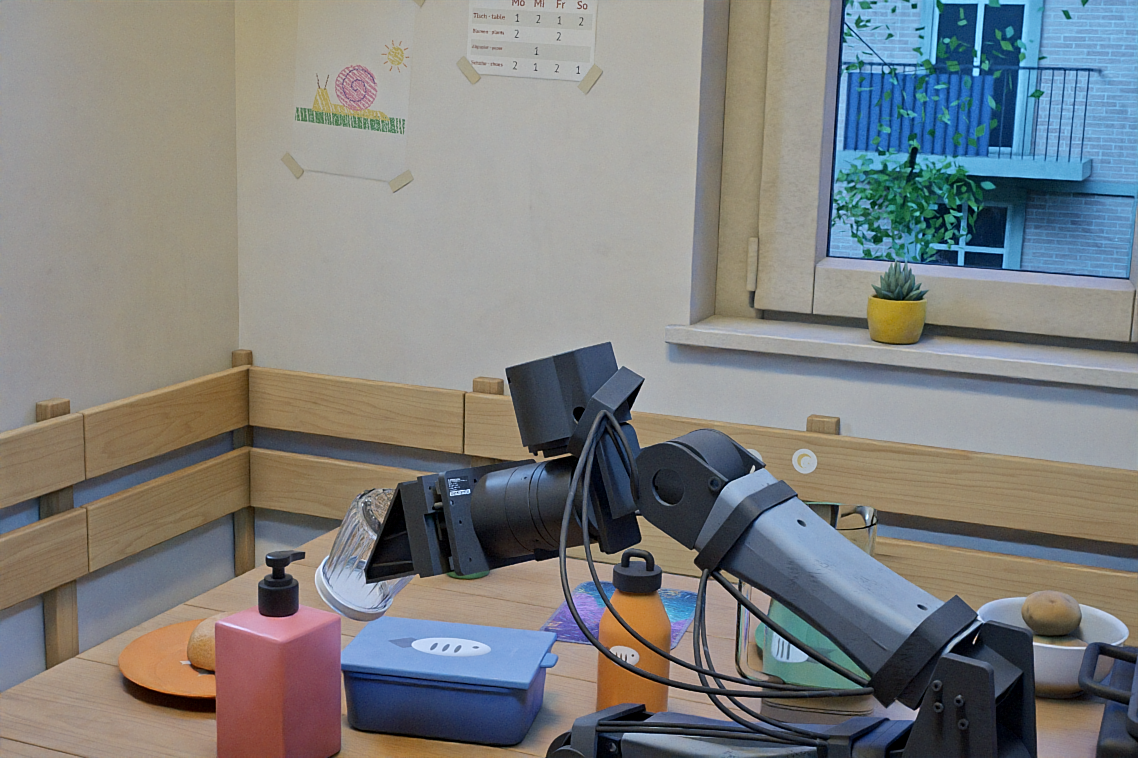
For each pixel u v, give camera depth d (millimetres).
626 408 1043
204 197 2489
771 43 2282
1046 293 2192
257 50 2507
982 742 873
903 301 2164
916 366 2152
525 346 2412
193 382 2430
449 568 1079
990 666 871
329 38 2451
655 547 2328
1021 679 929
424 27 2384
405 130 2427
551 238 2363
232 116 2536
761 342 2233
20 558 2107
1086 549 2132
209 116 2479
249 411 2574
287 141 2515
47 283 2174
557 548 1060
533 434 1032
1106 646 1358
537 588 1788
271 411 2557
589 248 2342
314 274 2539
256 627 1283
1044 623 1518
